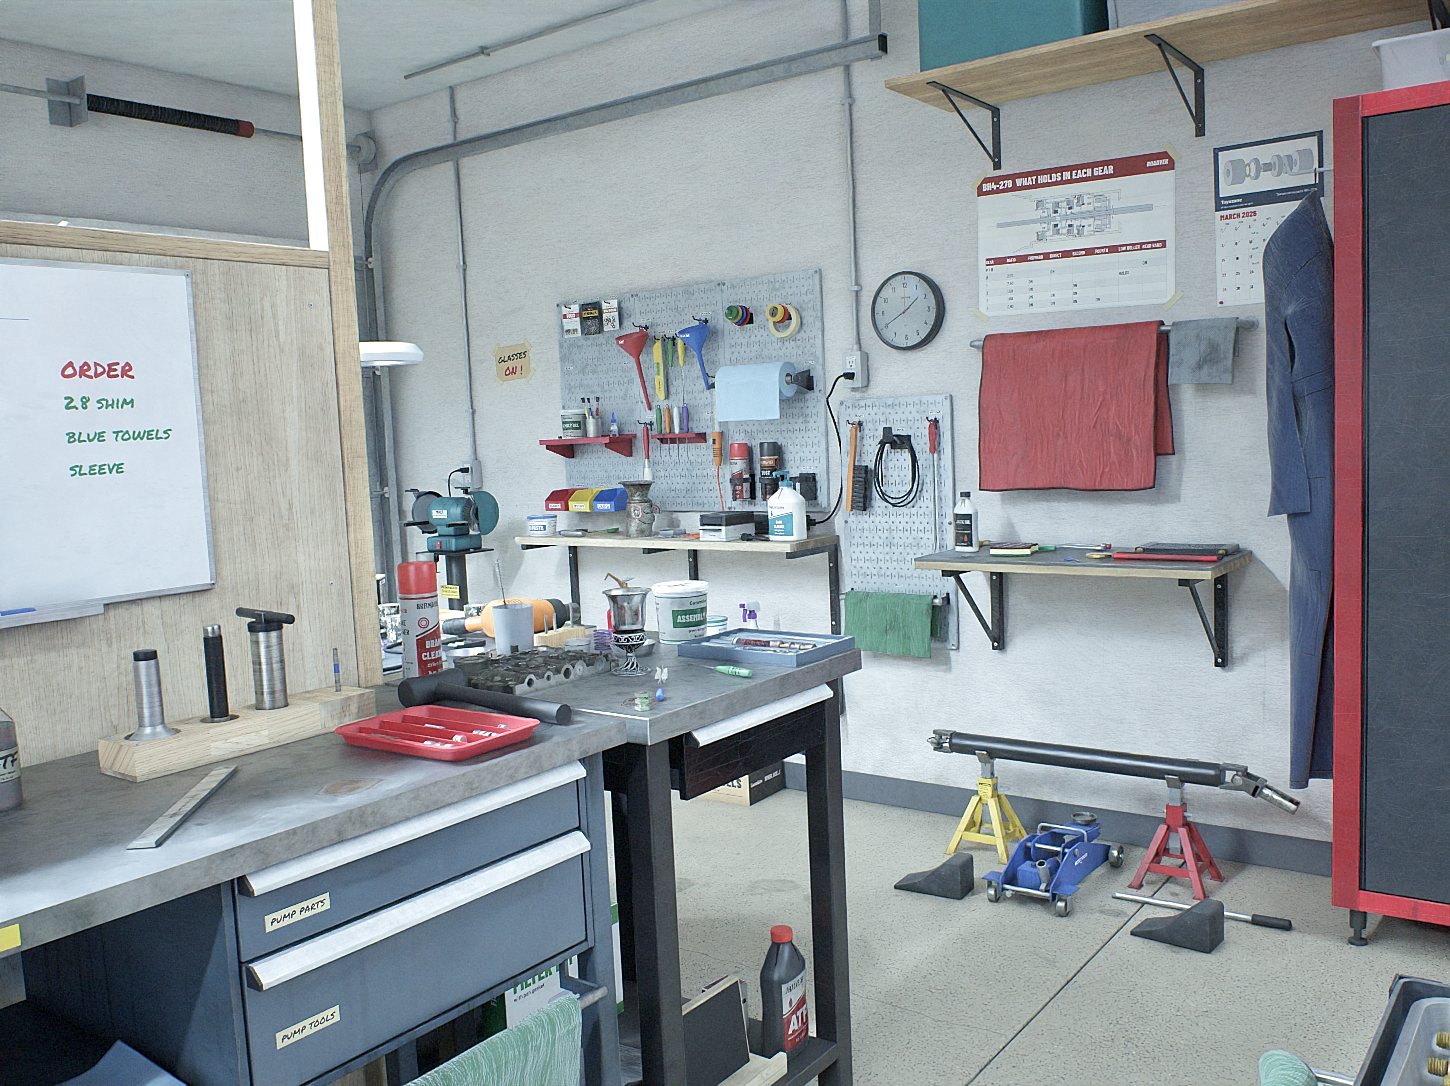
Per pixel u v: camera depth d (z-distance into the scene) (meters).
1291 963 2.875
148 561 1.762
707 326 4.361
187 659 1.829
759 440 4.350
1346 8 2.877
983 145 3.657
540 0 4.126
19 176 4.261
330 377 2.017
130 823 1.363
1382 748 2.846
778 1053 2.154
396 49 4.572
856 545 4.159
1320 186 3.221
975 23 3.335
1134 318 3.549
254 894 1.287
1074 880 3.345
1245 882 3.379
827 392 4.186
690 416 4.520
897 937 3.133
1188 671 3.562
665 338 4.576
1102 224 3.573
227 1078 1.319
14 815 1.410
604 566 4.876
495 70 4.901
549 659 2.095
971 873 3.414
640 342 4.496
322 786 1.481
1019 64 3.252
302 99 2.007
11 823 1.380
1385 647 2.821
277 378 1.939
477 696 1.842
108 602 1.718
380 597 2.743
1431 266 2.685
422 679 1.894
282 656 1.723
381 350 2.177
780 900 3.413
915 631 3.964
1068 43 3.111
